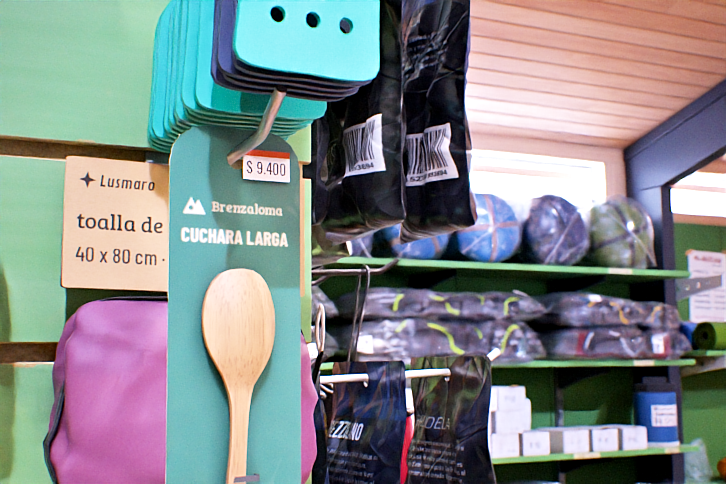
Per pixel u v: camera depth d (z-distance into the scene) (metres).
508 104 3.469
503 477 3.533
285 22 0.364
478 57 3.142
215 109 0.411
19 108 0.483
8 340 0.470
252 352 0.407
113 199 0.469
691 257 4.038
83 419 0.436
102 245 0.464
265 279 0.426
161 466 0.442
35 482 0.468
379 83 0.654
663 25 3.096
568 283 3.632
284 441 0.423
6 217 0.475
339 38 0.374
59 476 0.435
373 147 0.648
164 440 0.445
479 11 2.895
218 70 0.384
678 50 3.256
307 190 0.546
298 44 0.366
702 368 3.770
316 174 0.622
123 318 0.455
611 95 3.500
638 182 3.870
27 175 0.482
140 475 0.441
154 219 0.477
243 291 0.410
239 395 0.407
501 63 3.195
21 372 0.471
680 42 3.209
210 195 0.417
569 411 3.690
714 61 3.359
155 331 0.457
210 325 0.404
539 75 3.300
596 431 3.331
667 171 3.728
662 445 3.460
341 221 0.675
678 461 3.650
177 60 0.440
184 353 0.405
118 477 0.439
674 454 3.646
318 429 0.602
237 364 0.405
